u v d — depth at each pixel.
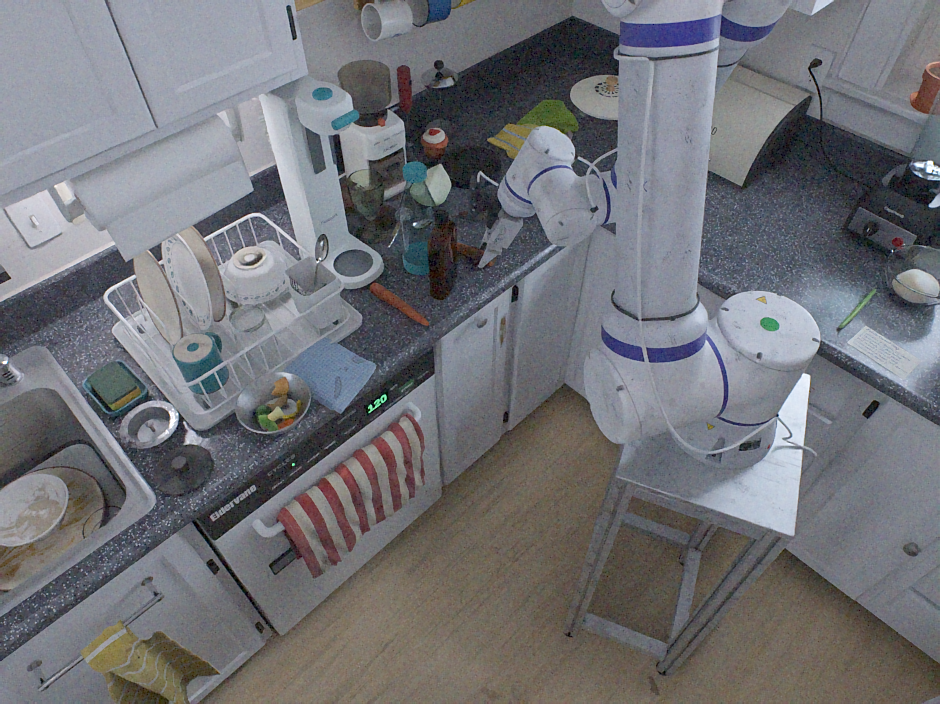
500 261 1.597
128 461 1.251
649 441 1.255
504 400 2.067
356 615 1.963
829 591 2.001
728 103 1.760
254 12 1.101
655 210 0.876
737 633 1.926
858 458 1.558
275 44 1.153
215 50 1.090
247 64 1.138
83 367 1.398
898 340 1.436
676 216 0.877
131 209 1.156
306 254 1.582
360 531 1.608
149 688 1.410
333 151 1.327
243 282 1.452
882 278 1.556
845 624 1.940
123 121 1.042
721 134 1.759
